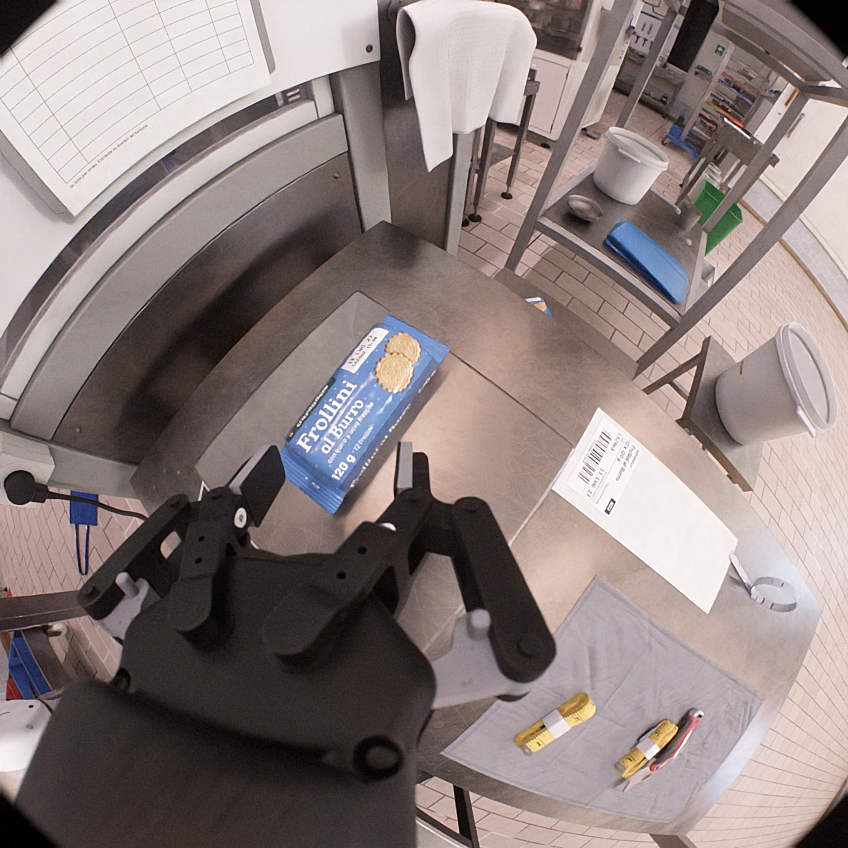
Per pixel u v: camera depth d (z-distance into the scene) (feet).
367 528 0.263
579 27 3.521
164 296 0.877
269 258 1.207
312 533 0.698
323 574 0.214
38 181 0.208
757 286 4.858
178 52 0.245
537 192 2.479
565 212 2.808
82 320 0.611
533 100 2.949
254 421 0.774
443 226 2.245
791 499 3.313
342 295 1.232
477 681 0.168
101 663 2.411
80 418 0.774
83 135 0.231
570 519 0.990
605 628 0.870
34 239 0.306
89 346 0.684
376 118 0.989
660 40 1.145
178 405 1.264
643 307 4.267
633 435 1.078
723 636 0.813
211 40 0.273
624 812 0.543
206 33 0.247
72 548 2.931
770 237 1.194
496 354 1.160
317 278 1.262
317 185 1.106
